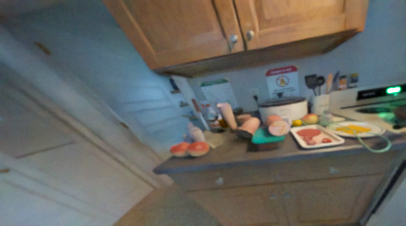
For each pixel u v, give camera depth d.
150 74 1.538
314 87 0.669
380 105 0.774
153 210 1.152
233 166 0.410
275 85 0.808
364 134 0.403
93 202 0.982
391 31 0.647
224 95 0.848
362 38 0.665
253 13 0.401
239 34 0.431
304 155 0.379
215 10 0.402
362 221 0.734
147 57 0.473
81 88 0.948
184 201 1.198
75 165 0.942
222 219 0.701
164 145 1.493
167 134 1.573
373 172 0.448
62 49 0.876
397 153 0.418
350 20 0.409
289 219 0.697
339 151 0.368
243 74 0.771
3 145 0.713
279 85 0.808
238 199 0.569
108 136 1.046
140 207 1.214
